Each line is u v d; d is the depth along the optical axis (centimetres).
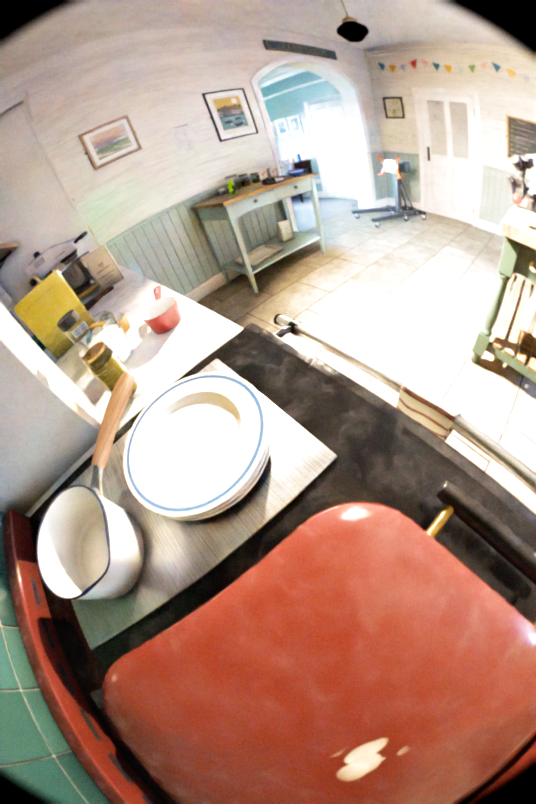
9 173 55.8
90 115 87.3
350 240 262.9
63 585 22.4
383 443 29.5
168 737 9.8
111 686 13.8
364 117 203.3
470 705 6.5
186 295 243.1
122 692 13.2
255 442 29.5
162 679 14.1
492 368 123.4
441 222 262.8
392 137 228.6
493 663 8.2
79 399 42.7
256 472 28.3
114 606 24.4
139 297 77.8
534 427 94.6
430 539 17.4
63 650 20.6
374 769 5.3
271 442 31.1
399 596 14.8
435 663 10.3
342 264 230.2
